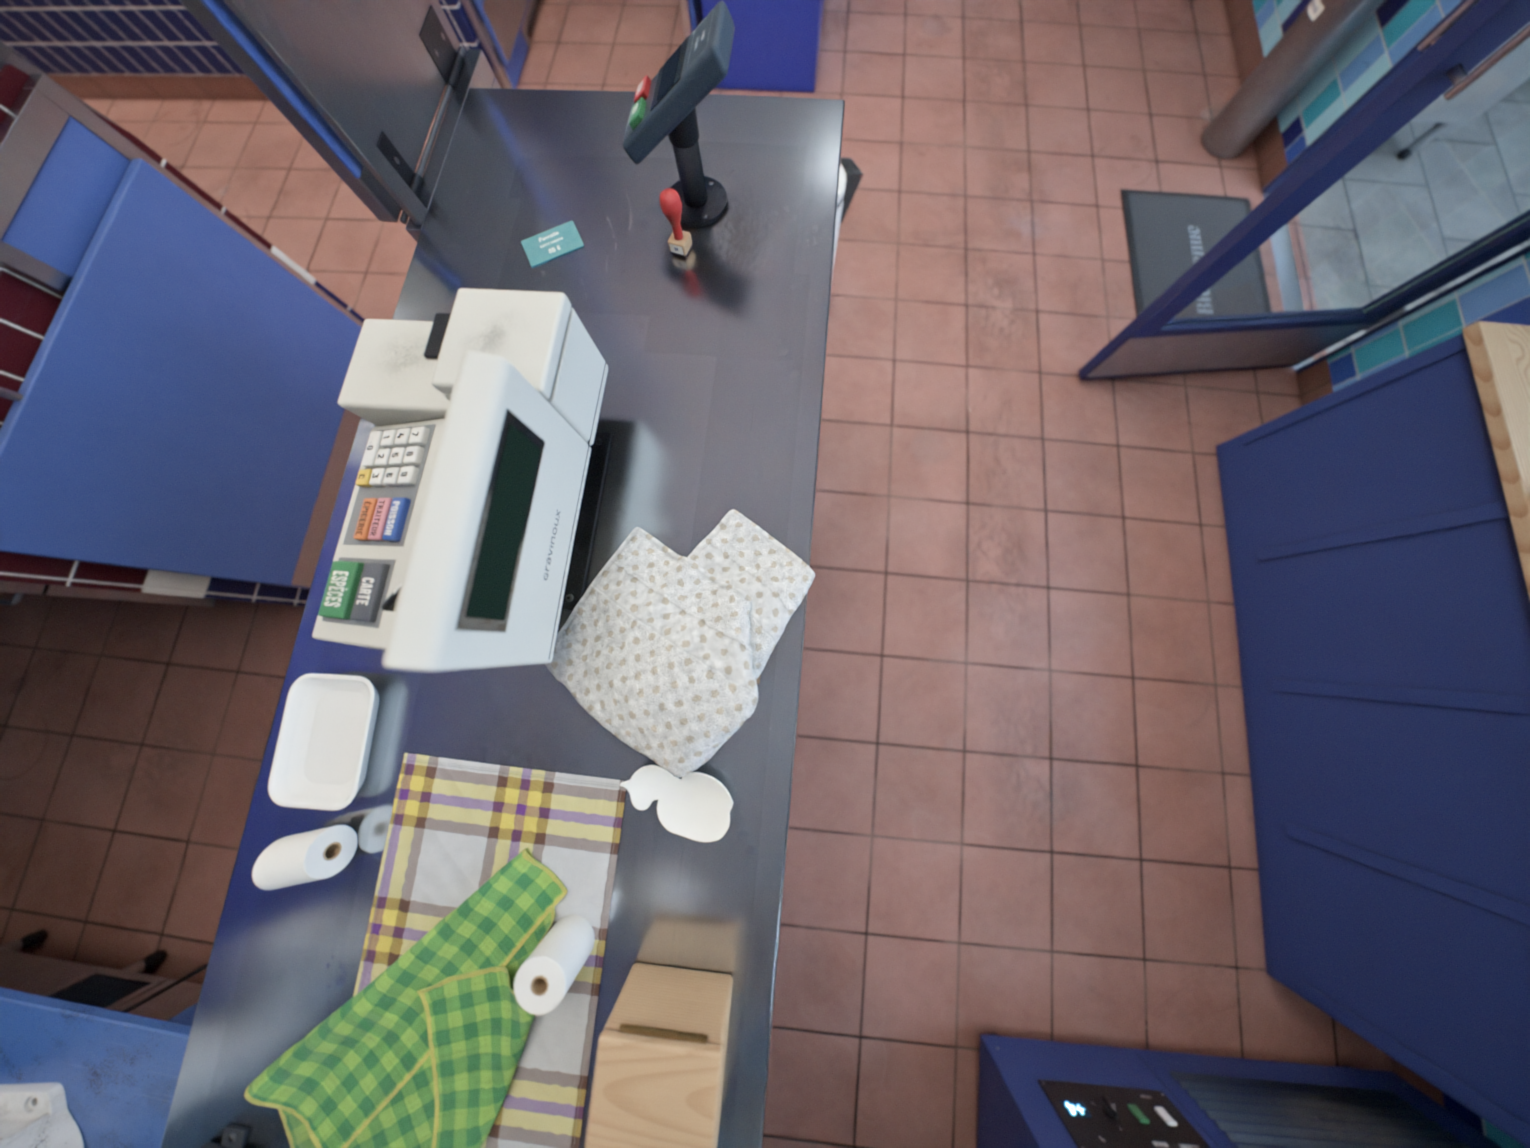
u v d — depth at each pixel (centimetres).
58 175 70.2
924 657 129.3
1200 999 110.6
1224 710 124.5
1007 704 126.2
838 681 128.5
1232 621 129.3
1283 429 120.1
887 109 170.7
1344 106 135.0
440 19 56.9
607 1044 30.6
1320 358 137.9
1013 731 124.7
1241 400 143.3
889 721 126.0
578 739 42.5
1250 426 141.5
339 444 119.5
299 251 163.3
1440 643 86.7
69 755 128.3
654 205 54.9
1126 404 143.7
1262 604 122.0
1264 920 113.2
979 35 178.1
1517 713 76.2
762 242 53.4
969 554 134.9
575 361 37.3
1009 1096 91.6
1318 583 108.9
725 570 44.5
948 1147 105.7
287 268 104.7
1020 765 122.9
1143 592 131.6
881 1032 110.9
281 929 39.6
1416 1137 86.5
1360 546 101.1
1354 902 95.8
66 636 135.6
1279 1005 109.9
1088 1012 110.7
